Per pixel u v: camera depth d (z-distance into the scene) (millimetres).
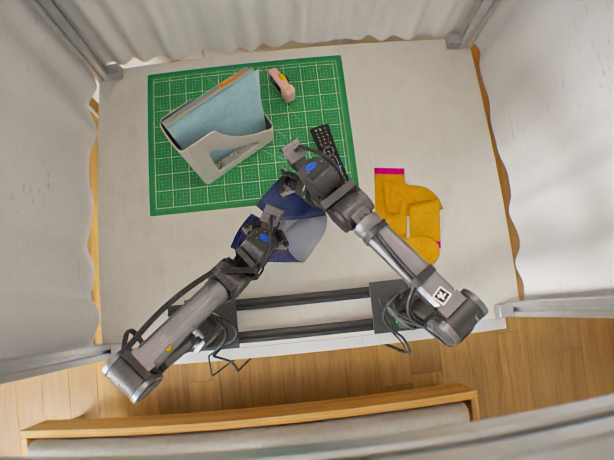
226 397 1867
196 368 1888
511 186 1236
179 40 1234
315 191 847
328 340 1176
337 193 824
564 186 949
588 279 893
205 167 1109
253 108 1092
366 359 1892
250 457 142
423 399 1481
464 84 1299
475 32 1237
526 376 1873
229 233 1223
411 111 1283
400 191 1231
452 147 1264
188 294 1195
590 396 1852
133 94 1297
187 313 821
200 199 1237
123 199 1241
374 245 785
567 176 942
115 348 1135
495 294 1191
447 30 1302
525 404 1851
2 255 795
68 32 1043
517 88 1105
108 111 1288
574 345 1893
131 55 1302
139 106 1290
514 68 1112
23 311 837
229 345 1136
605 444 115
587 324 1909
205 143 988
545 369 1877
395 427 1389
